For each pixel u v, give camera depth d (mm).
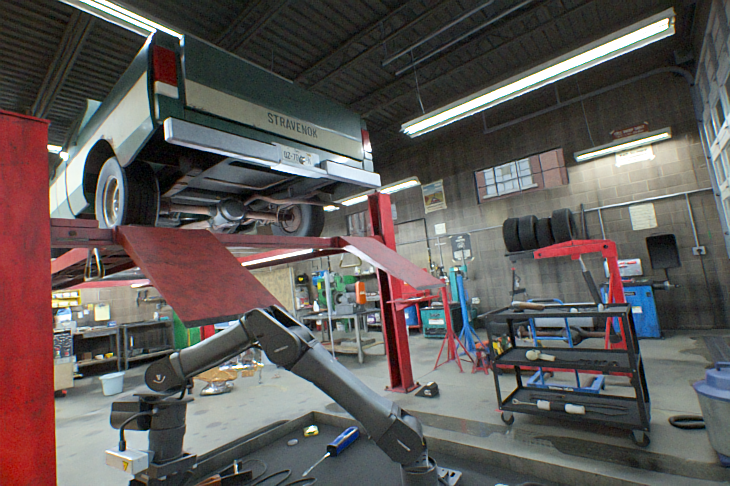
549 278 6320
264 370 5353
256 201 3887
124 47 4199
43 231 1692
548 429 2498
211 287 1684
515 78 3257
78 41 3688
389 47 4749
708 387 1984
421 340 6478
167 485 614
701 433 2229
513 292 3859
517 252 6100
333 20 4160
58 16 3700
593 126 5910
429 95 6127
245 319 629
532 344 3754
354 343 5411
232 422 3292
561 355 2692
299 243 2943
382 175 8713
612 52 2914
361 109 6369
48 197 1726
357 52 4744
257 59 4711
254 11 3817
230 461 798
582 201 6004
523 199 6611
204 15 3882
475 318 7184
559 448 2228
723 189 4293
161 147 2432
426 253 7914
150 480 593
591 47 2879
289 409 3486
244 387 4492
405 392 3598
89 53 4279
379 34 4430
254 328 609
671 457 2005
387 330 3875
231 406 3773
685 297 5169
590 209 5911
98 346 6753
